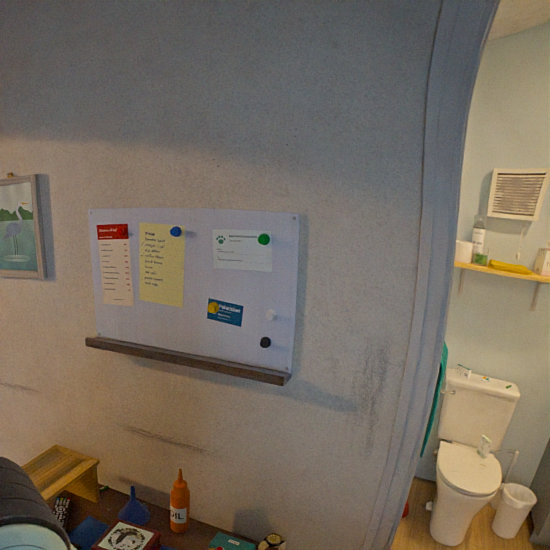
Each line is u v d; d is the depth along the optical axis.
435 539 2.145
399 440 0.940
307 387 1.049
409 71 0.656
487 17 0.572
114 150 1.088
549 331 1.909
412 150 0.714
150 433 1.383
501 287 1.988
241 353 1.107
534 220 1.727
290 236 0.929
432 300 0.797
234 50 0.816
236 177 0.949
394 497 0.995
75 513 1.427
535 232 1.794
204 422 1.257
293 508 1.192
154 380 1.300
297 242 0.926
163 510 1.422
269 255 0.973
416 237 0.781
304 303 0.978
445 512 2.044
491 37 1.610
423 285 0.794
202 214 1.024
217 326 1.117
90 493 1.467
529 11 1.450
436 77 0.626
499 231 1.892
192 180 1.010
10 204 1.343
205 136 0.946
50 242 1.324
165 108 0.966
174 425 1.320
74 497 1.500
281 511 1.218
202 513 1.386
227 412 1.203
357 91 0.723
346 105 0.748
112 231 1.180
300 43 0.738
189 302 1.135
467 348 2.224
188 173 1.008
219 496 1.324
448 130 0.651
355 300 0.908
